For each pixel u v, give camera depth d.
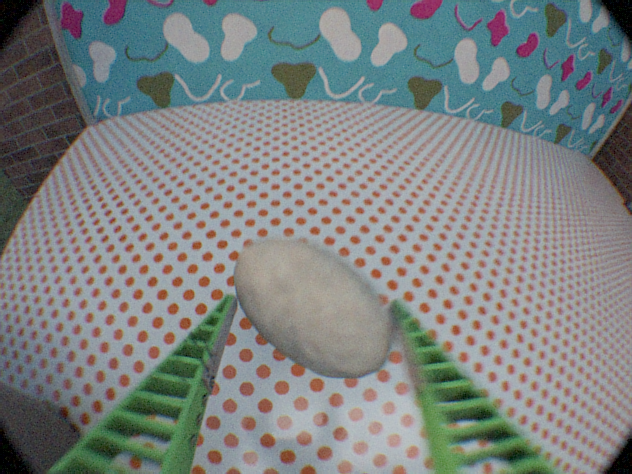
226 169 0.384
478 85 0.523
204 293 0.263
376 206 0.363
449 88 0.536
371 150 0.448
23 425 0.076
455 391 0.078
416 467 0.174
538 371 0.228
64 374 0.178
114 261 0.271
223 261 0.289
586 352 0.238
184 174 0.372
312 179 0.385
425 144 0.488
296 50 0.450
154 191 0.346
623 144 0.757
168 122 0.469
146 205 0.329
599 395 0.195
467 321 0.268
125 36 0.342
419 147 0.477
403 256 0.316
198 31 0.381
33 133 0.592
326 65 0.485
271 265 0.110
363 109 0.552
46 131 0.612
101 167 0.375
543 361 0.236
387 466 0.175
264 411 0.201
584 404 0.192
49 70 0.449
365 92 0.545
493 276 0.309
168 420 0.181
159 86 0.458
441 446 0.059
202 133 0.444
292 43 0.437
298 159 0.412
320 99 0.553
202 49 0.415
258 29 0.403
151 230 0.304
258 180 0.374
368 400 0.214
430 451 0.064
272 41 0.428
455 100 0.564
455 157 0.475
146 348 0.218
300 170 0.395
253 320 0.115
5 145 0.565
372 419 0.203
